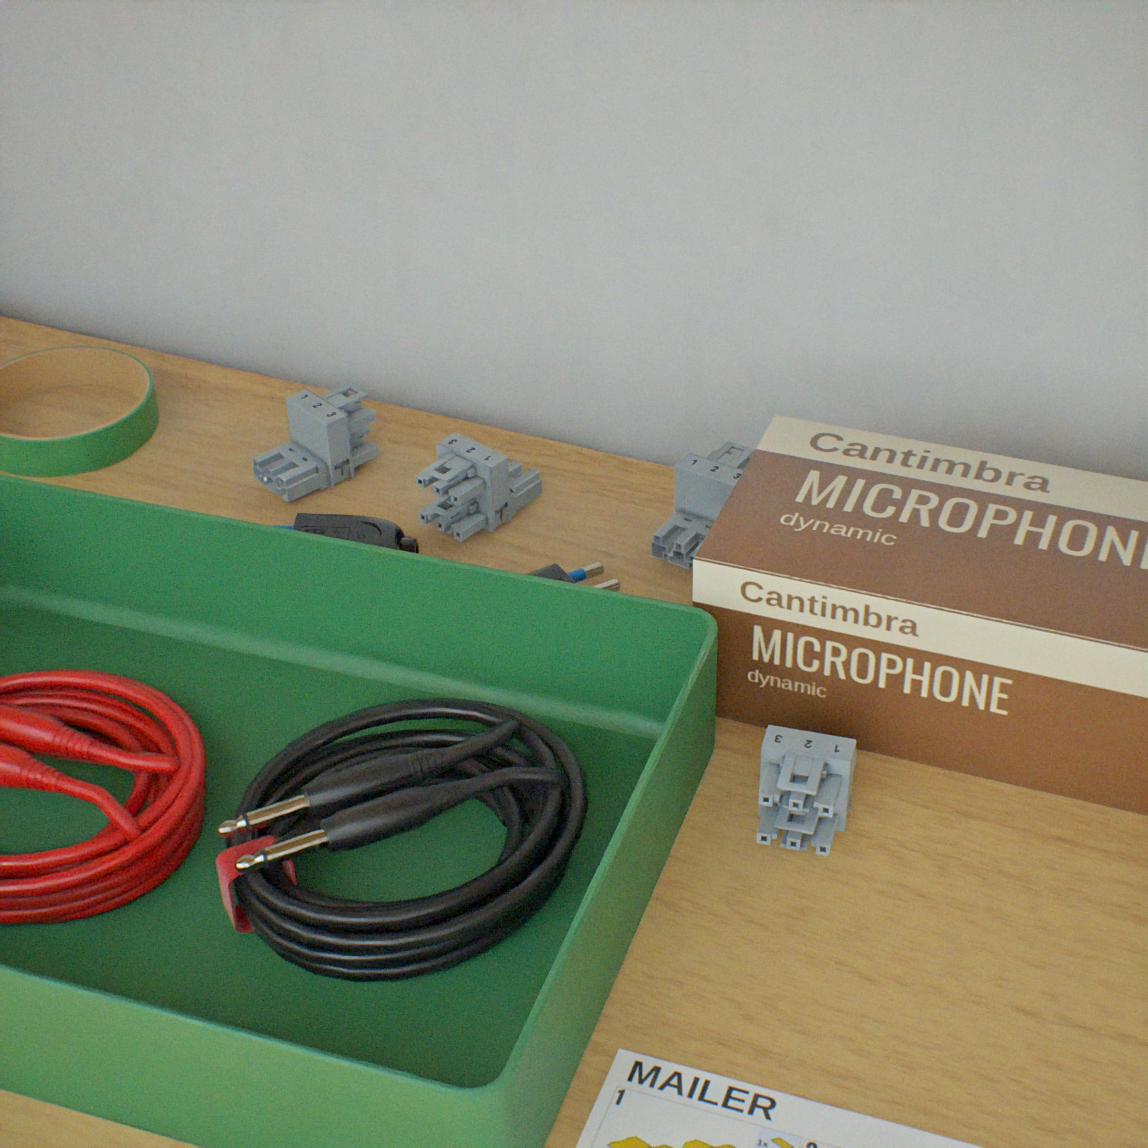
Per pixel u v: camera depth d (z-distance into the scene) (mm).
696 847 666
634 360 876
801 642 685
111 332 1002
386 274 907
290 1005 609
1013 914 638
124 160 935
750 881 652
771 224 809
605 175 829
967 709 675
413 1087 514
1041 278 773
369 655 738
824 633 679
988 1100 578
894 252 793
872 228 791
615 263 852
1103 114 726
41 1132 575
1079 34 713
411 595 713
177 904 644
